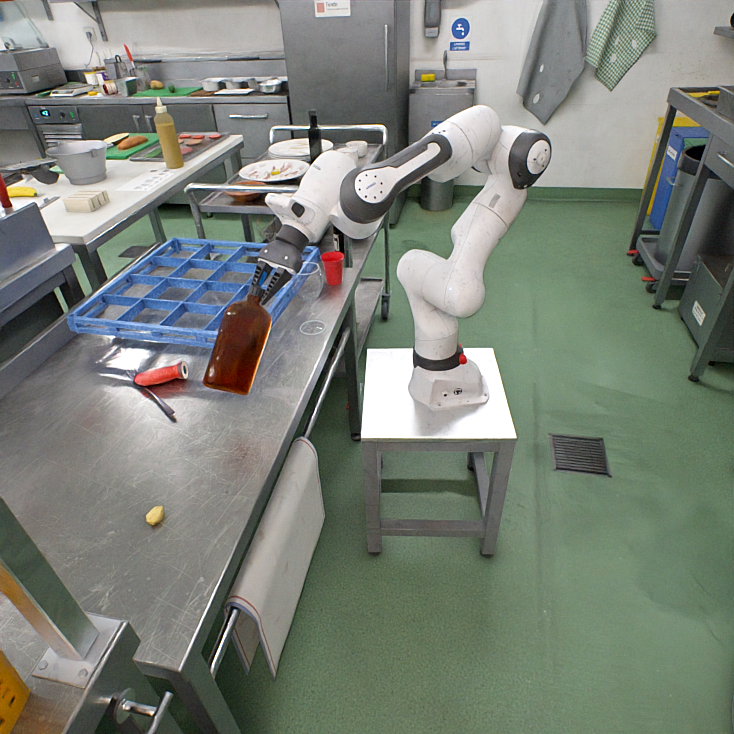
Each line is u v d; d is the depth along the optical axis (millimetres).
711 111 2195
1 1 3663
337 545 1631
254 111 3425
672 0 3213
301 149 2150
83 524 870
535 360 2373
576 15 3302
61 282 1407
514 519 1682
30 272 1284
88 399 1141
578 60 3387
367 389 1437
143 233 3844
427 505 1741
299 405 1099
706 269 2328
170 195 1855
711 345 2086
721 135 2079
